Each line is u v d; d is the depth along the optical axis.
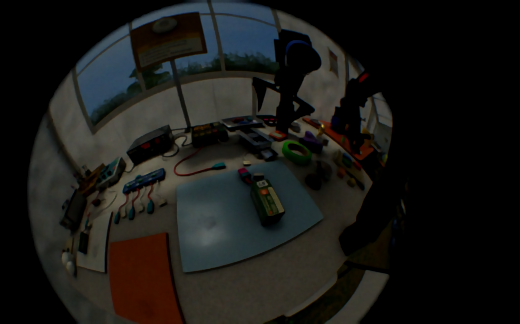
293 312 0.198
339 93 0.348
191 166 0.326
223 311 0.110
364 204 0.075
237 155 0.331
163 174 0.310
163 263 0.161
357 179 0.186
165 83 0.344
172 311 0.104
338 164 0.253
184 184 0.271
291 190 0.219
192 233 0.193
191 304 0.120
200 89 0.427
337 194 0.194
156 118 0.479
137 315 0.084
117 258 0.162
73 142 0.248
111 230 0.220
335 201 0.185
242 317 0.098
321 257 0.127
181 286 0.142
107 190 0.344
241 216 0.202
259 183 0.192
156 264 0.160
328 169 0.215
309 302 0.200
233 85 0.439
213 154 0.349
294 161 0.282
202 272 0.157
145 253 0.173
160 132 0.400
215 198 0.234
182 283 0.145
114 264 0.152
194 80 0.377
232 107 0.550
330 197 0.195
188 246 0.179
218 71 0.359
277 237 0.167
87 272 0.119
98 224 0.226
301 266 0.131
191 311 0.111
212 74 0.369
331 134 0.435
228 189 0.244
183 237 0.190
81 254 0.147
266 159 0.305
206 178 0.273
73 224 0.213
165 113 0.477
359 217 0.083
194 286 0.142
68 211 0.182
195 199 0.239
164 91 0.378
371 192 0.061
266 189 0.182
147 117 0.453
